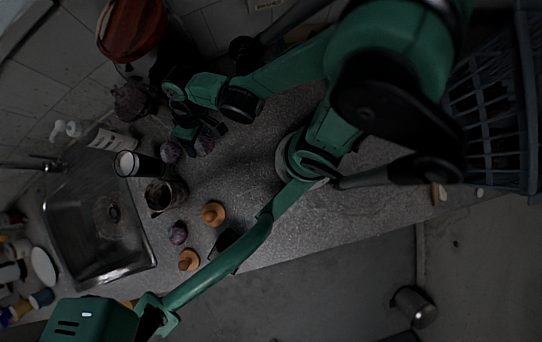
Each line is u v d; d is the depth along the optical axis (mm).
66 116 321
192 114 253
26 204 498
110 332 117
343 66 64
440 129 53
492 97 298
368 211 476
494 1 197
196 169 460
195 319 1708
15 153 311
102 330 111
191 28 257
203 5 213
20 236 546
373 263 1473
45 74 195
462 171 56
